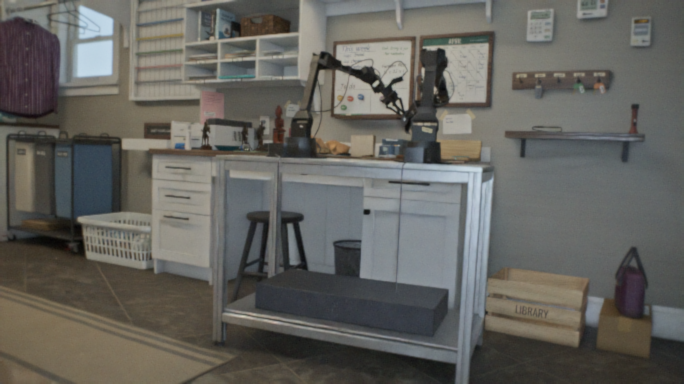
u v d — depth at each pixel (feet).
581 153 8.002
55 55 13.215
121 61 12.711
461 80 8.785
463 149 8.688
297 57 9.339
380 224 7.909
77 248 11.692
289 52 9.458
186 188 9.694
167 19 11.864
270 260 7.937
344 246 9.571
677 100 7.349
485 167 5.661
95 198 12.144
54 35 13.161
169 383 5.504
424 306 5.976
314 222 10.283
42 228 12.453
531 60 8.273
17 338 6.492
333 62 7.020
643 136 7.206
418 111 6.321
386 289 6.670
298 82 9.827
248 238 8.527
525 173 8.414
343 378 5.861
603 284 7.946
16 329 6.802
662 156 7.481
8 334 6.605
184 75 10.590
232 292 9.197
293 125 6.920
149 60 12.197
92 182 12.035
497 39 8.504
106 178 12.365
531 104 8.312
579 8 7.822
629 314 6.872
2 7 12.736
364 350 6.731
